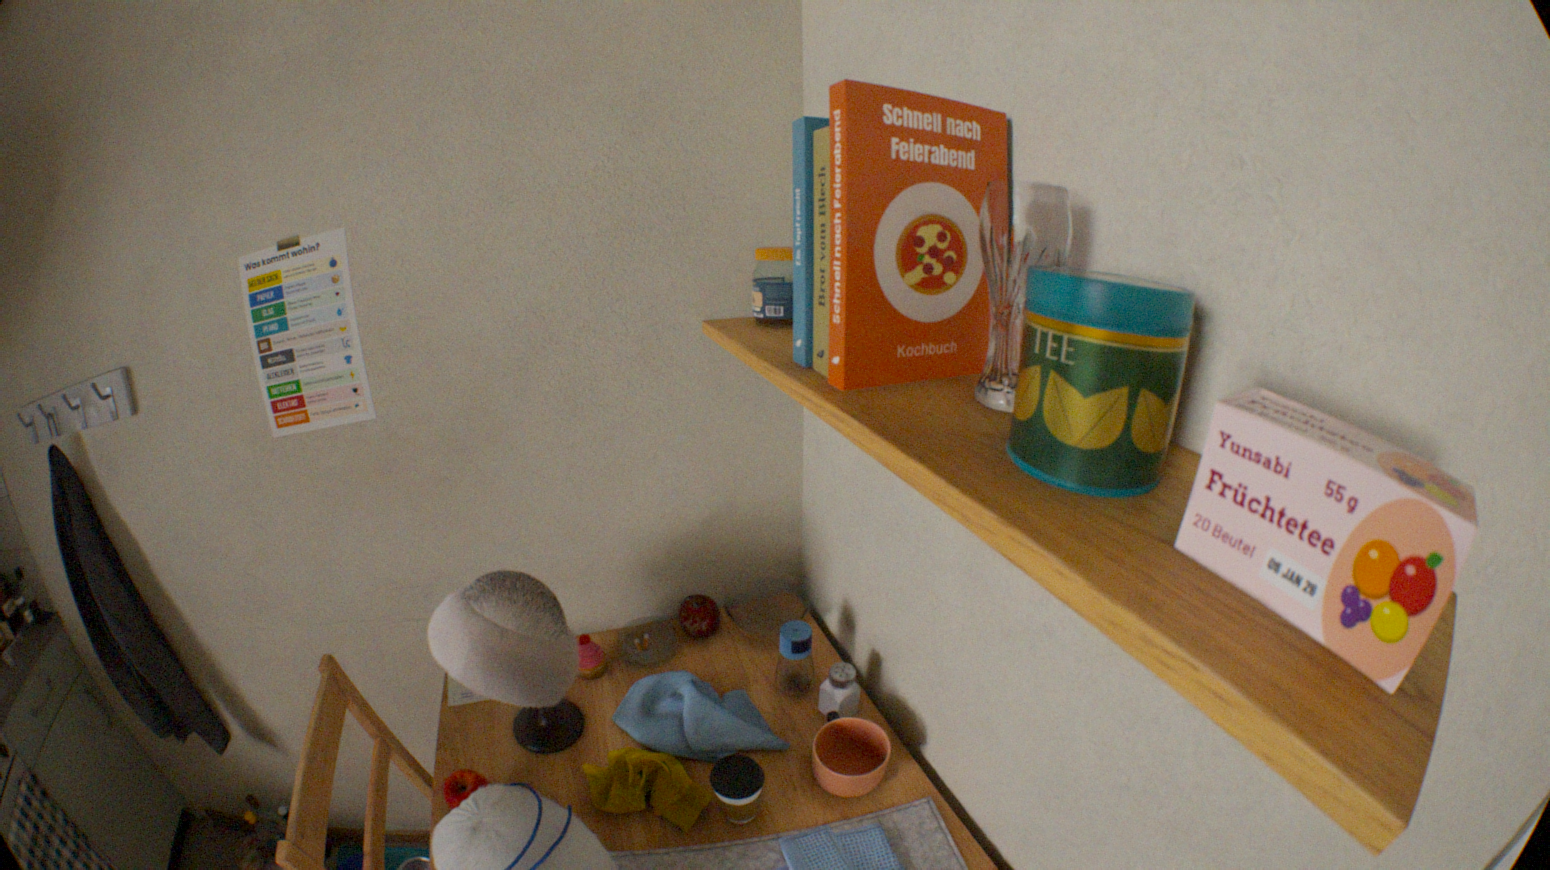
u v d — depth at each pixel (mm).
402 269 647
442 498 772
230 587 644
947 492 272
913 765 652
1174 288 231
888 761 664
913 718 699
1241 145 216
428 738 896
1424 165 97
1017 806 478
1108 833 344
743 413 915
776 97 755
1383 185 130
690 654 890
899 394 413
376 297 643
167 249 451
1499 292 66
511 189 671
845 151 358
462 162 630
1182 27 222
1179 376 228
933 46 470
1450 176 81
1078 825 384
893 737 706
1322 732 84
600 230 737
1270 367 233
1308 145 171
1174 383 227
